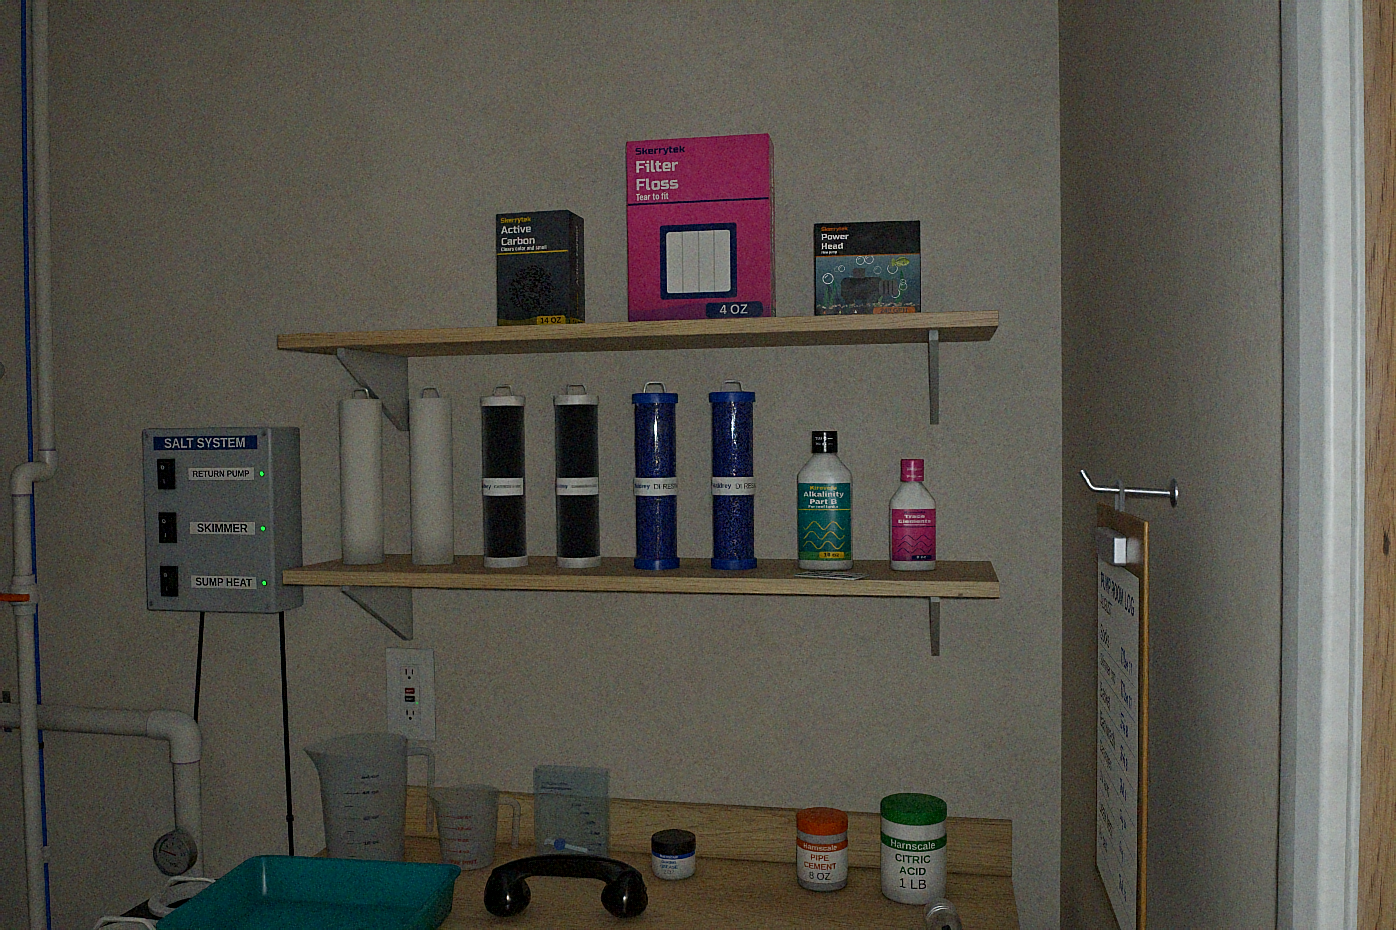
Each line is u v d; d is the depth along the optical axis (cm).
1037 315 163.4
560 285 161.4
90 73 195.0
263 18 187.7
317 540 188.4
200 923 144.0
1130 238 103.8
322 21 185.4
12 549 201.4
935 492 167.2
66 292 197.3
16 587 181.9
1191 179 78.5
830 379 169.9
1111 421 116.3
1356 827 48.2
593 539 164.3
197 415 192.5
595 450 164.6
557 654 180.2
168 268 192.8
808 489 156.6
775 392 171.7
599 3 175.5
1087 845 135.0
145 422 194.7
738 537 158.7
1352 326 48.1
